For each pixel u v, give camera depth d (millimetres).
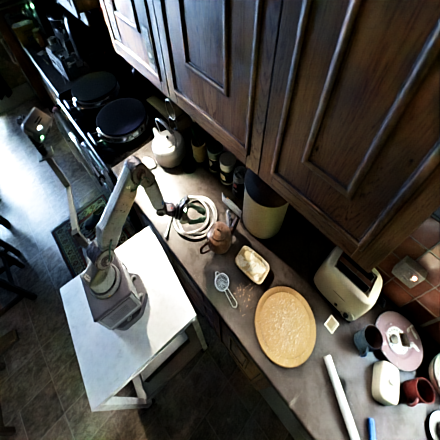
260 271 1101
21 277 2013
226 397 1615
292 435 1398
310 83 493
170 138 1403
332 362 891
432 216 738
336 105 473
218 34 623
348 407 821
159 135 1431
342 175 544
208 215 1250
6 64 2981
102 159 1483
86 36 1951
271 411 1579
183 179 1390
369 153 461
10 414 1525
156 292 1111
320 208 648
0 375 1637
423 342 957
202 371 1693
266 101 610
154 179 862
